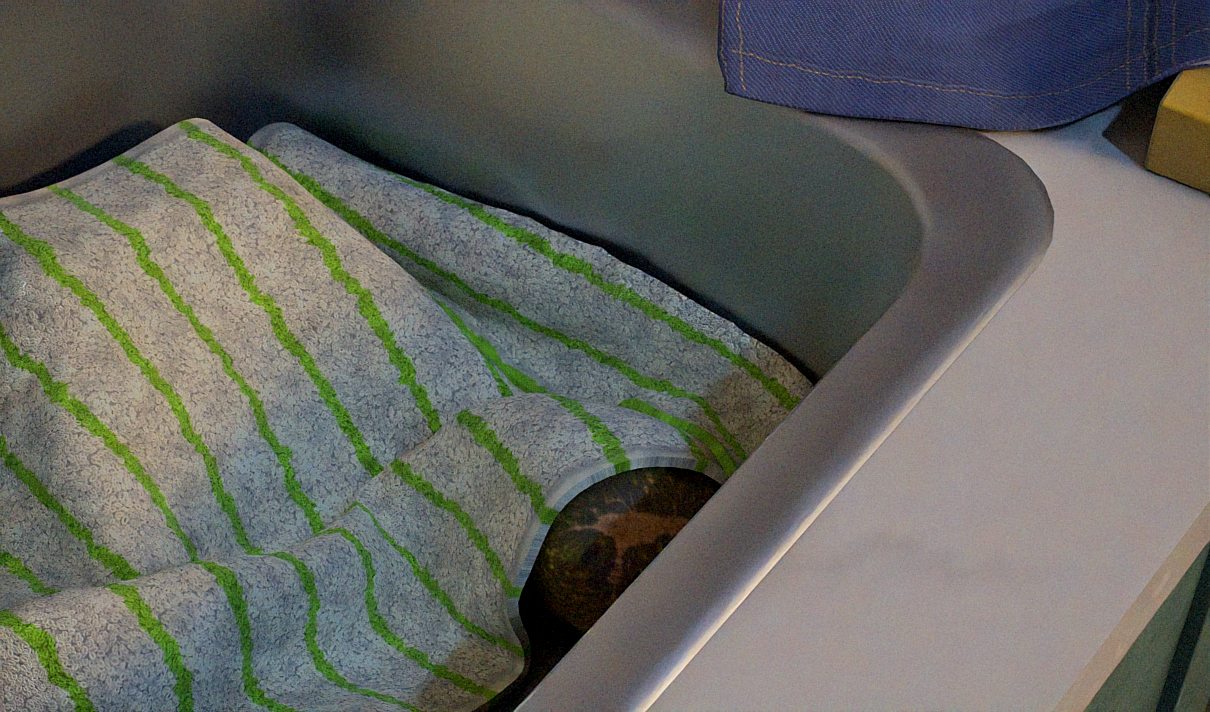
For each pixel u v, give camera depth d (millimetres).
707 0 782
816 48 758
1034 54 762
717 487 776
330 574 768
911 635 617
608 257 850
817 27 761
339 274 833
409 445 832
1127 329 688
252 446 809
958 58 760
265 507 810
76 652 705
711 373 843
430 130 885
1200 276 701
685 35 772
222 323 819
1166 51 727
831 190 760
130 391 779
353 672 779
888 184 737
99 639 708
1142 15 756
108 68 865
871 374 674
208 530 787
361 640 789
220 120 926
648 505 757
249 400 812
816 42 759
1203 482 650
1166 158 722
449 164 890
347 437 831
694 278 835
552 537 761
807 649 614
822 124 746
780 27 759
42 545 771
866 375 674
